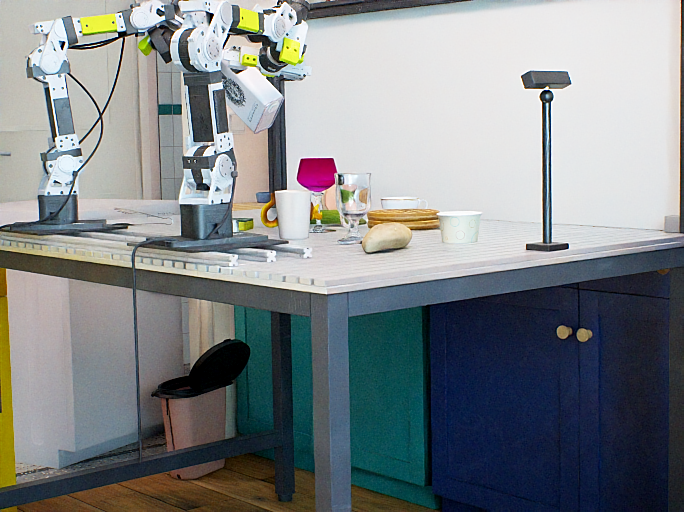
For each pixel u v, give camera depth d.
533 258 2.417
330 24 3.656
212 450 3.728
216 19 2.455
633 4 2.869
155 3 2.985
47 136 5.419
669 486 2.836
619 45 2.907
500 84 3.188
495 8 3.180
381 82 3.515
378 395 3.918
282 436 3.897
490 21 3.196
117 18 2.955
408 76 3.433
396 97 3.474
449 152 3.340
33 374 4.373
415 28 3.398
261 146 4.539
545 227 2.485
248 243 2.463
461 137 3.303
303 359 4.187
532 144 3.125
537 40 3.087
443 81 3.336
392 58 3.474
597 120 2.971
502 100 3.187
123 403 4.514
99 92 5.576
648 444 3.121
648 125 2.865
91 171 5.573
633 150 2.901
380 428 3.923
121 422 4.508
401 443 3.856
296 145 3.817
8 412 3.497
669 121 2.823
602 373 3.211
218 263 2.327
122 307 4.492
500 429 3.494
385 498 3.939
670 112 2.819
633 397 3.144
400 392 3.841
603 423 3.222
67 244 2.747
